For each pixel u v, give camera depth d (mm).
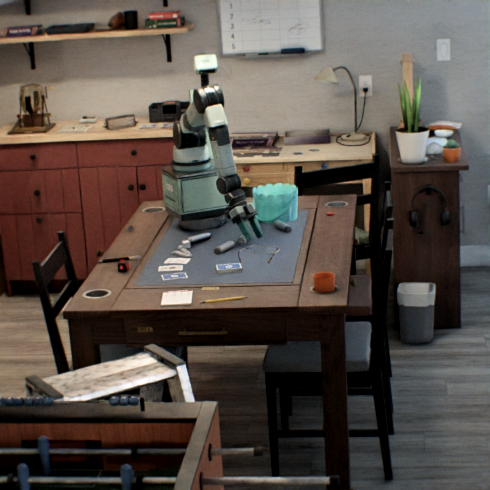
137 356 3813
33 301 6840
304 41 6736
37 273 4442
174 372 3687
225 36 6773
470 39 6648
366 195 5859
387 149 6863
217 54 6814
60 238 4811
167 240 5020
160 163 6609
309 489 4540
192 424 2987
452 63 6694
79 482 2802
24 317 6587
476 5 6594
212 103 4724
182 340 4249
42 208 6748
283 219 5167
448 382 5417
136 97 6928
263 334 4212
